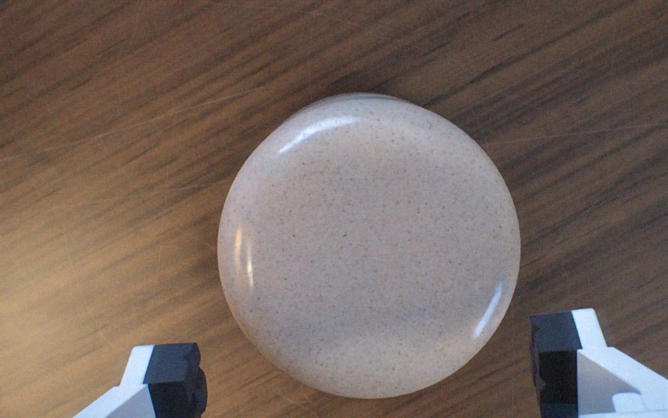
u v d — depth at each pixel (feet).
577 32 1.092
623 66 1.097
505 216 0.862
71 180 1.108
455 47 1.093
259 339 0.874
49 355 1.135
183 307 1.129
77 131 1.101
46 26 1.085
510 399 1.148
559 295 1.132
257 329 0.869
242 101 1.098
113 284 1.125
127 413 0.726
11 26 1.084
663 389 0.665
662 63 1.097
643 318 1.137
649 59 1.097
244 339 1.135
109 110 1.098
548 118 1.104
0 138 1.101
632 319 1.137
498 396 1.147
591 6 1.088
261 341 0.874
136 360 0.767
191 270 1.123
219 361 1.138
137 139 1.103
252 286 0.859
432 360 0.870
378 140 0.842
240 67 1.093
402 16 1.087
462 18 1.088
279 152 0.850
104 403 0.722
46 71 1.091
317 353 0.867
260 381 1.142
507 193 0.873
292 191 0.847
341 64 1.094
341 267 0.857
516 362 1.142
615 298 1.133
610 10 1.089
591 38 1.093
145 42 1.088
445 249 0.856
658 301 1.134
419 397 1.147
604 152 1.110
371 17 1.087
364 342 0.866
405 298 0.861
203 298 1.128
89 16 1.084
